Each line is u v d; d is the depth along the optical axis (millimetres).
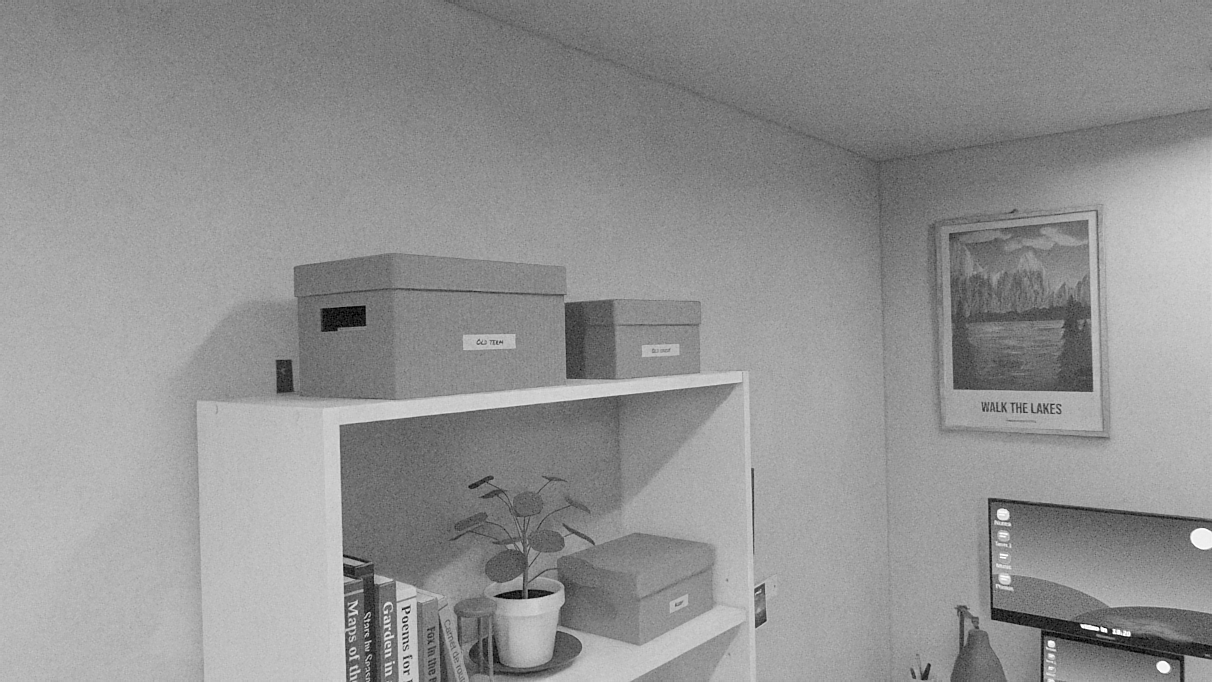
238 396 1042
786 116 2054
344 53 1168
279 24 1094
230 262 1038
